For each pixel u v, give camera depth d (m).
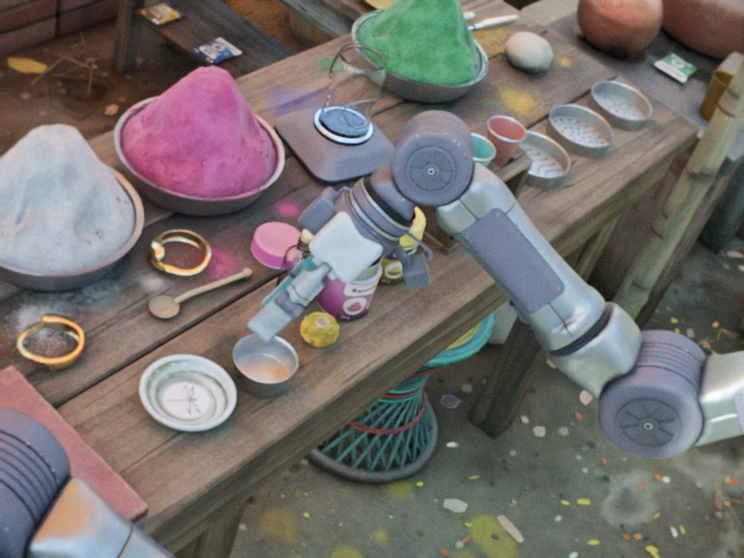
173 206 1.296
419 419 2.110
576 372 1.024
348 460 2.096
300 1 2.312
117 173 1.270
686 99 2.298
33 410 1.049
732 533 2.194
